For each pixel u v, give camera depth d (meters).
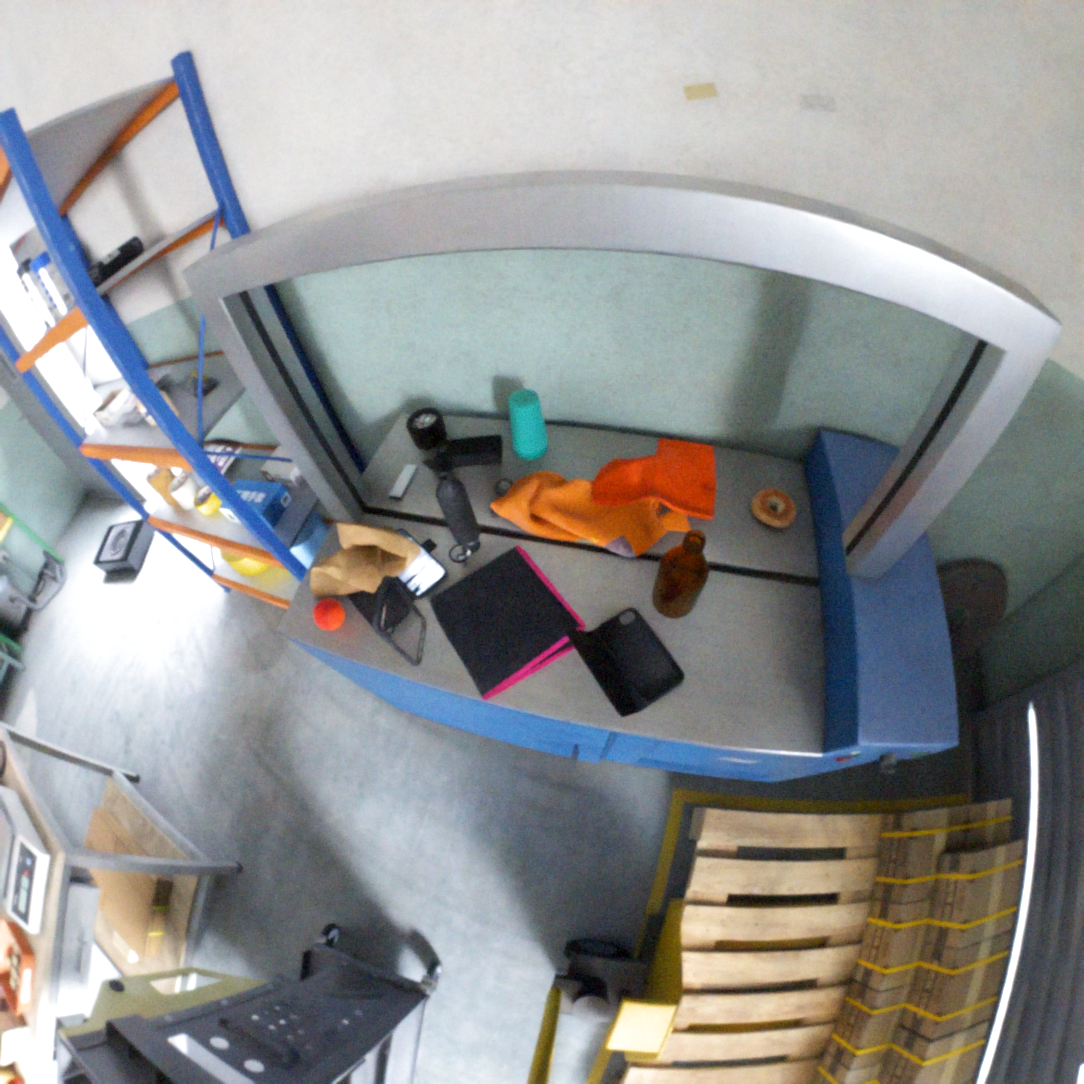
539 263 0.666
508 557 0.740
